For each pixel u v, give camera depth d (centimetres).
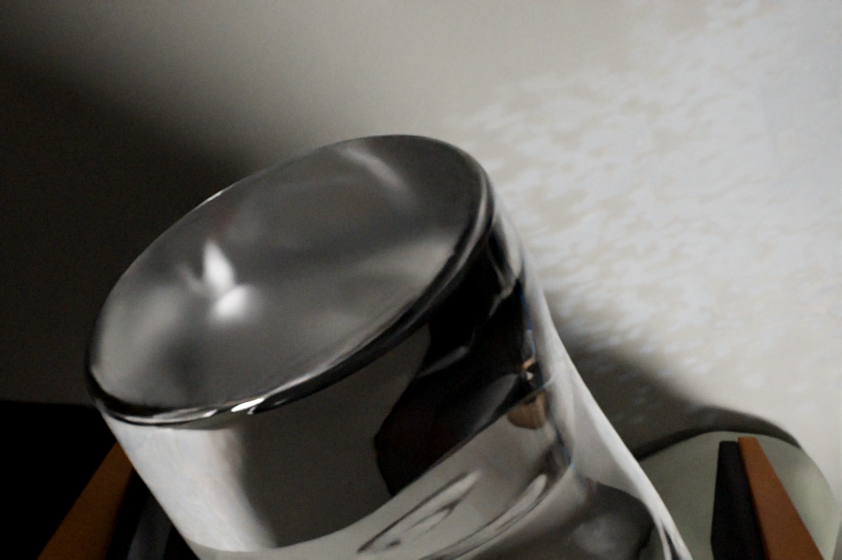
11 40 26.5
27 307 29.4
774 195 30.8
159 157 28.1
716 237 31.0
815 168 30.5
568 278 31.0
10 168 27.8
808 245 31.6
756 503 19.9
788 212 31.0
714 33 28.6
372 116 28.4
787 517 19.6
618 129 29.3
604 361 32.4
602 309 31.6
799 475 33.9
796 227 31.2
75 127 27.6
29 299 29.3
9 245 28.6
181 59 27.2
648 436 33.7
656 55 28.7
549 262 30.7
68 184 28.1
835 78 29.5
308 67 27.7
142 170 28.2
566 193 30.0
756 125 29.8
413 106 28.4
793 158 30.3
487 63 28.2
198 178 28.5
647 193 30.2
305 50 27.5
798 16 28.7
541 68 28.4
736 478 20.5
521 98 28.7
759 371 33.2
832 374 33.6
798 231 31.4
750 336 32.6
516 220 30.1
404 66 28.0
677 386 33.0
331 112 28.2
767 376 33.3
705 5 28.3
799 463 34.0
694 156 29.9
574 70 28.6
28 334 29.7
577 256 30.8
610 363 32.3
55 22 26.5
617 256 31.0
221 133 28.1
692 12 28.3
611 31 28.3
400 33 27.6
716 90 29.2
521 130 29.1
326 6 27.1
